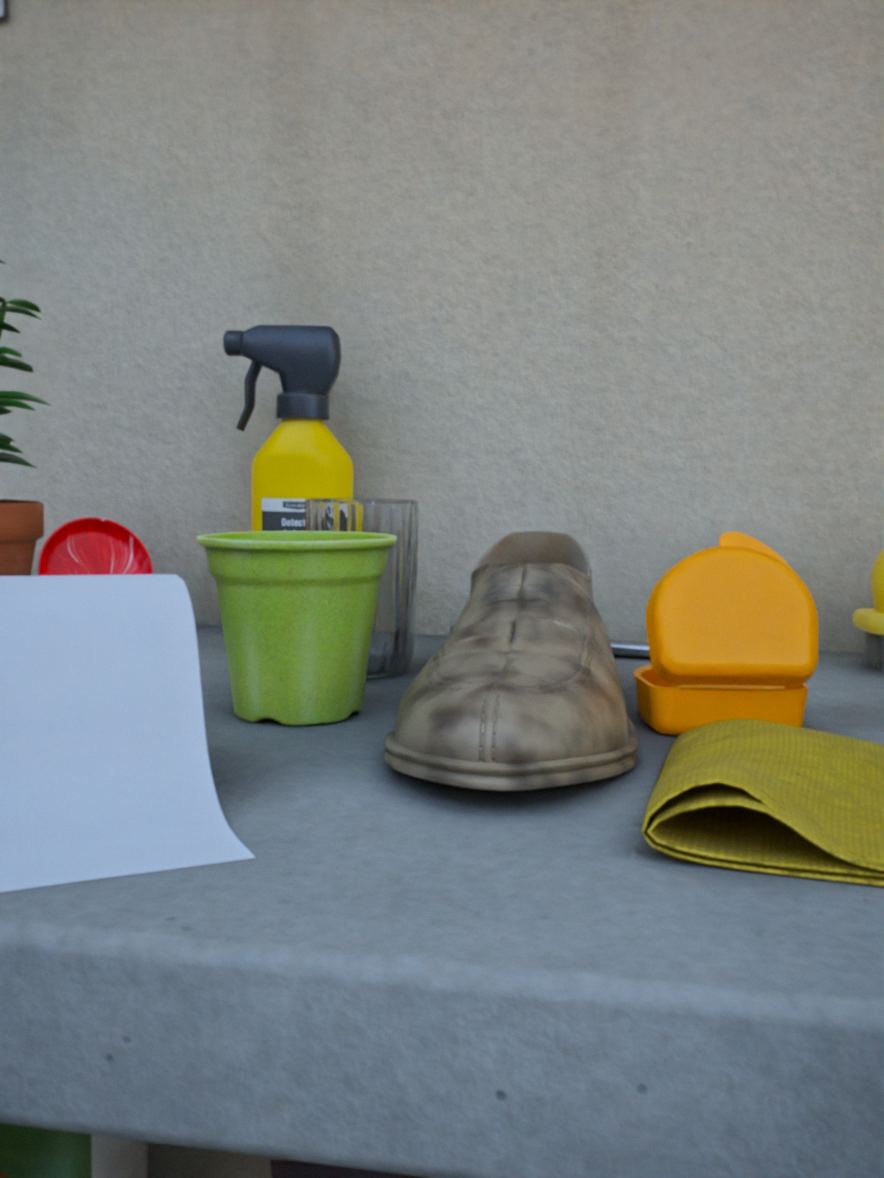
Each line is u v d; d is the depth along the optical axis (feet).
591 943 0.906
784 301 2.476
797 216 2.456
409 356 2.634
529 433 2.601
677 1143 0.835
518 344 2.587
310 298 2.664
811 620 1.598
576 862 1.096
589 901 0.996
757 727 1.396
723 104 2.462
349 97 2.604
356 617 1.673
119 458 2.785
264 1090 0.890
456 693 1.327
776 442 2.506
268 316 2.686
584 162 2.525
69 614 1.256
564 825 1.213
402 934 0.917
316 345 2.438
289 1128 0.890
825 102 2.425
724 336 2.505
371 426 2.666
